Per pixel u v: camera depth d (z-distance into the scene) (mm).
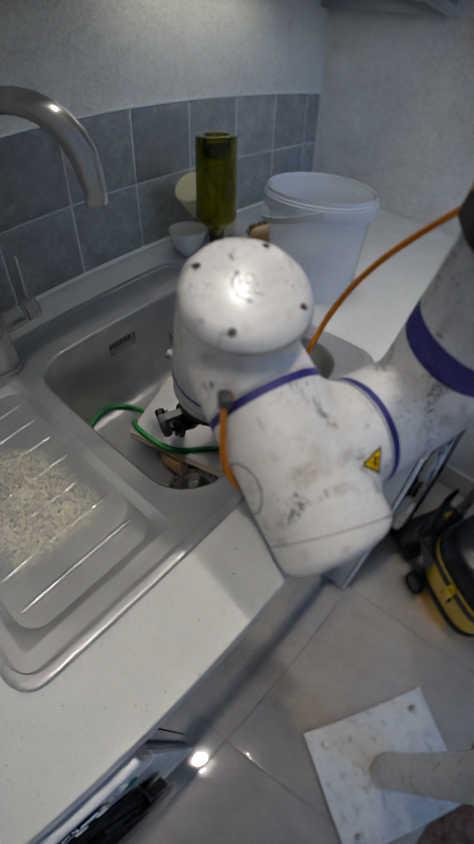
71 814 277
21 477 459
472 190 232
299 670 1094
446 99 813
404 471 796
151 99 668
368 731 956
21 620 347
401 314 704
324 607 1228
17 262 511
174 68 658
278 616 715
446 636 1145
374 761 893
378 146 1009
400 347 323
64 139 332
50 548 398
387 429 311
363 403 315
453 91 789
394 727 959
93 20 494
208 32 654
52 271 716
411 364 310
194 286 273
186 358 323
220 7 632
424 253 900
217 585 378
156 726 301
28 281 687
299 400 297
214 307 271
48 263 701
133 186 750
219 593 373
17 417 524
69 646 328
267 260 289
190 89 714
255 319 273
